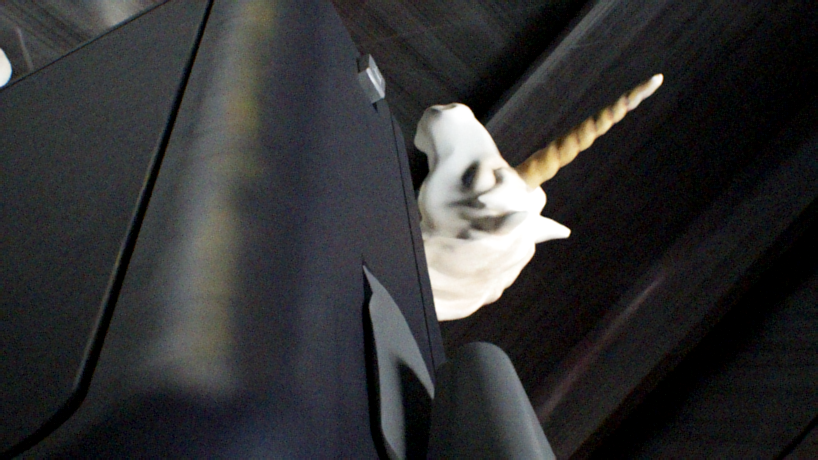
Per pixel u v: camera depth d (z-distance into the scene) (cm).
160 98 10.4
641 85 27.1
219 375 5.7
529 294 43.5
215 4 12.8
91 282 7.2
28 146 11.2
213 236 7.1
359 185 10.0
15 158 11.1
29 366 6.5
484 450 6.2
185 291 6.5
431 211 28.4
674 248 45.5
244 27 11.4
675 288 45.7
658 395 47.0
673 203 44.4
